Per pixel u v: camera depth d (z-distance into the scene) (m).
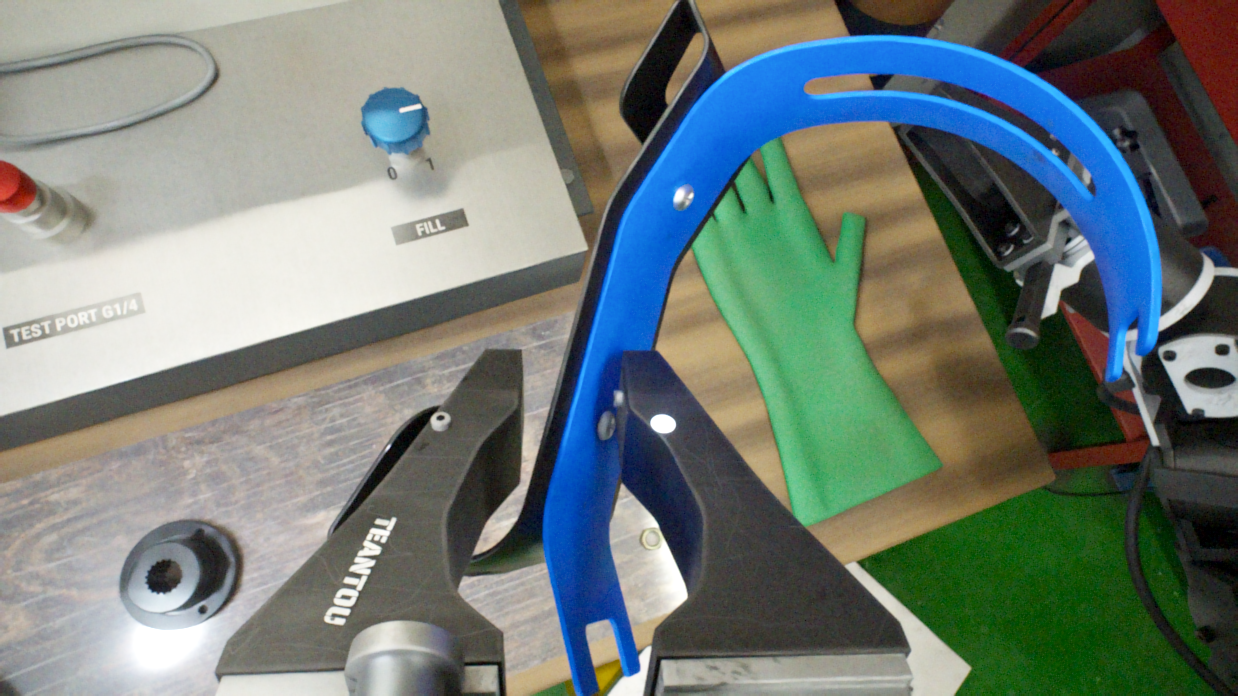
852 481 0.512
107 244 0.420
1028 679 1.361
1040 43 1.213
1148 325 0.130
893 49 0.164
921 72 0.168
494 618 0.462
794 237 0.551
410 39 0.477
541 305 0.518
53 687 0.423
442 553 0.126
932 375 0.545
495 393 0.159
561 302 0.521
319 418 0.478
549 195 0.464
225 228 0.431
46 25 0.422
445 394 0.492
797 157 0.575
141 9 0.432
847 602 0.124
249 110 0.451
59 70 0.441
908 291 0.559
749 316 0.529
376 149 0.456
